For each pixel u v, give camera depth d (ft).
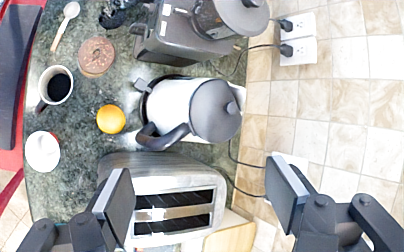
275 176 0.321
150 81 1.807
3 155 2.622
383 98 1.106
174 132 1.249
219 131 1.332
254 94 2.235
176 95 1.376
